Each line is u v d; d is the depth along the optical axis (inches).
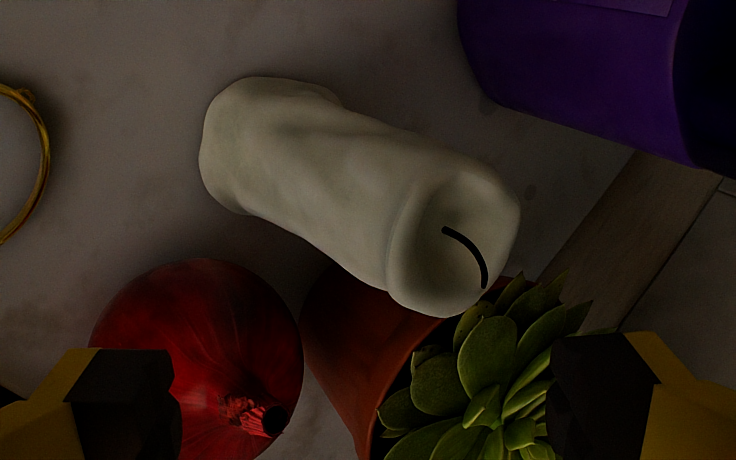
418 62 11.06
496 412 9.36
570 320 9.89
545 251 14.84
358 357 9.65
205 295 8.22
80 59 8.07
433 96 11.50
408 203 6.17
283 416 7.81
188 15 8.66
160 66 8.71
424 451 9.00
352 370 9.70
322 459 13.24
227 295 8.35
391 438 9.60
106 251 9.21
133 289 8.33
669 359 3.25
